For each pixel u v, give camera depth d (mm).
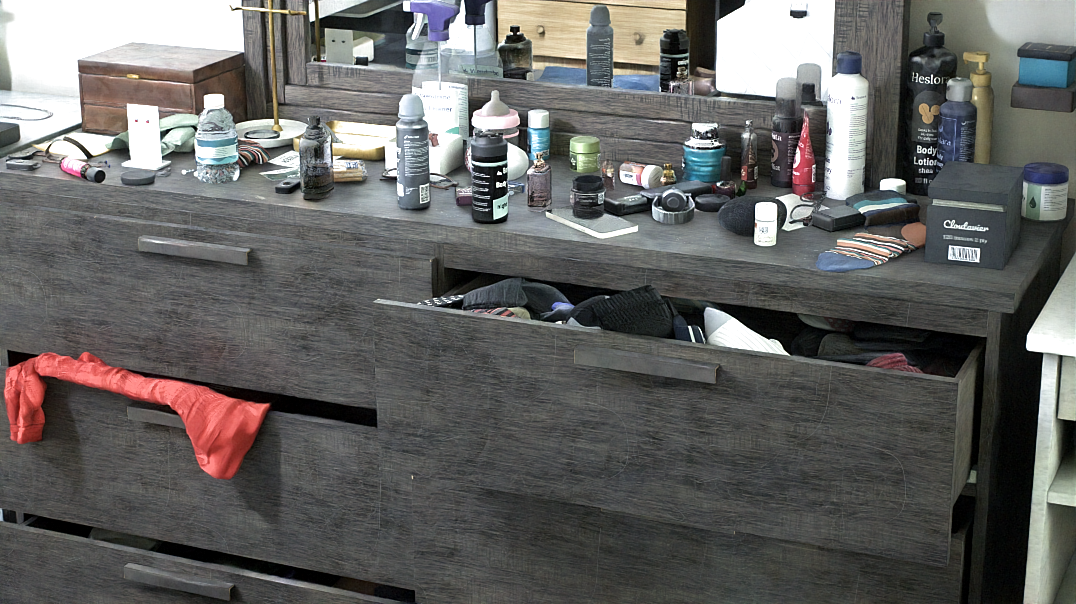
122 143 3421
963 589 2889
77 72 3834
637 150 3334
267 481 3194
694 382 2686
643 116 3332
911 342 2851
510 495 2978
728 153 3272
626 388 2730
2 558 3413
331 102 3548
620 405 2741
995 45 3126
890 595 2780
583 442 2783
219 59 3526
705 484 2727
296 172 3306
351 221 3086
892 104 3138
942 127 3038
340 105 3543
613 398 2742
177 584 3254
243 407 3155
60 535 3354
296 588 3179
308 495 3170
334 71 3539
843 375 2597
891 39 3107
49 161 3377
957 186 2801
